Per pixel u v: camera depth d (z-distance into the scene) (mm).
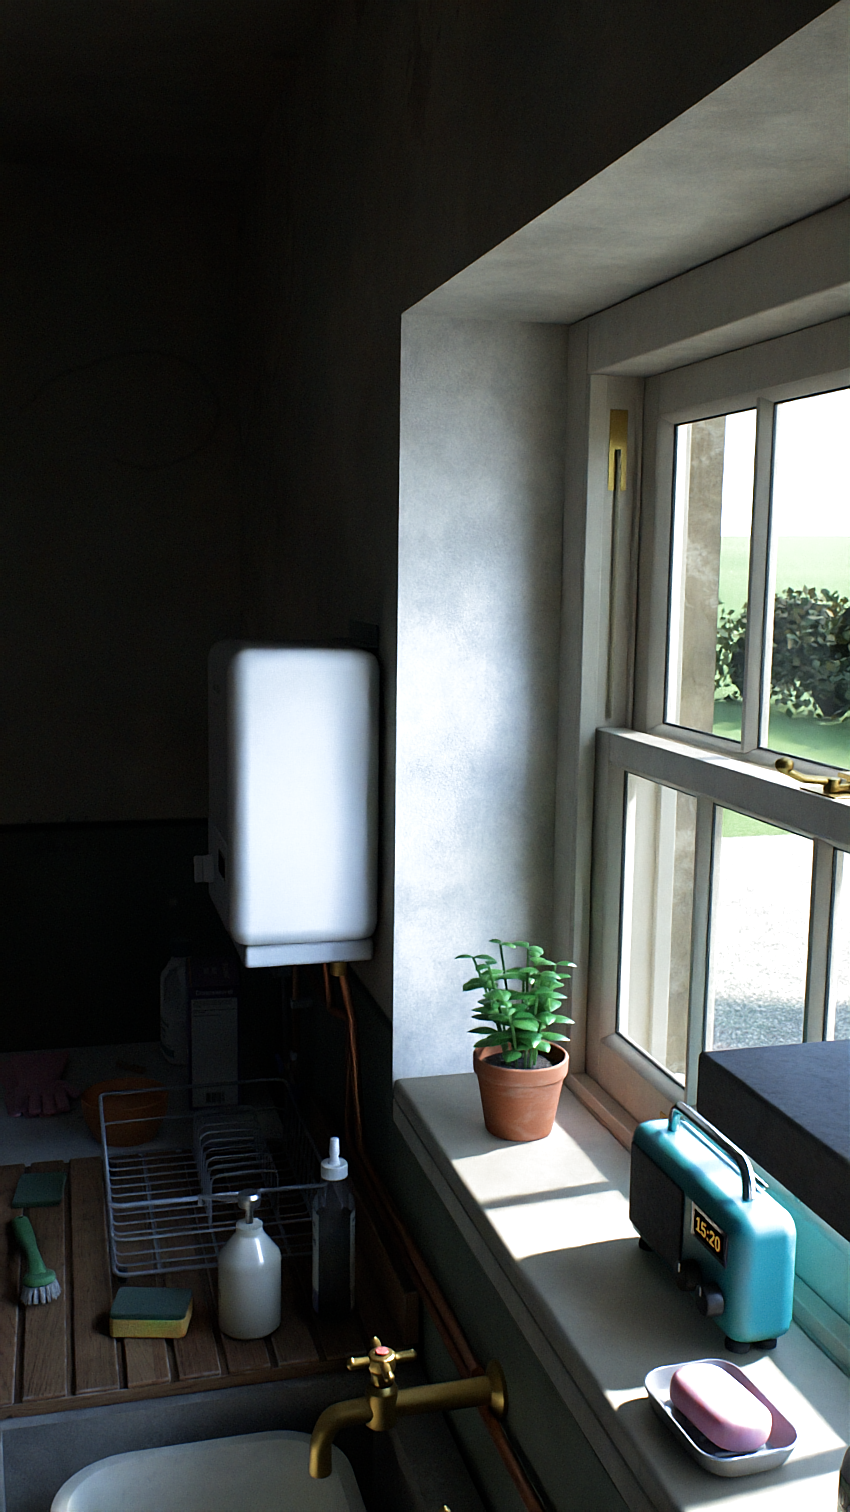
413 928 1805
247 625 3104
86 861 3217
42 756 3158
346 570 2040
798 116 937
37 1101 2477
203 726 3245
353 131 1927
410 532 1731
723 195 1136
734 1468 1015
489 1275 1428
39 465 3069
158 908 3277
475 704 1785
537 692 1805
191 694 3227
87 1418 1572
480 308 1646
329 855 1814
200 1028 2462
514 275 1458
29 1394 1572
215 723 1909
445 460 1730
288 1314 1747
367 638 1891
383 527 1805
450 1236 1566
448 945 1822
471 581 1761
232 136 2761
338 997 2173
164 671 3204
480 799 1805
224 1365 1645
